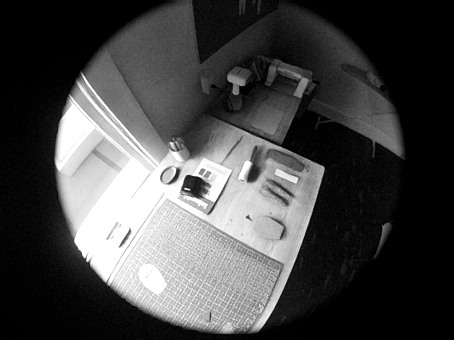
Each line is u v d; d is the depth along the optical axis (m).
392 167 1.824
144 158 0.810
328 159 1.855
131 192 0.844
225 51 0.943
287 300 1.205
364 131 2.009
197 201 0.713
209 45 0.742
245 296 0.547
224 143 0.866
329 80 1.751
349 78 1.597
